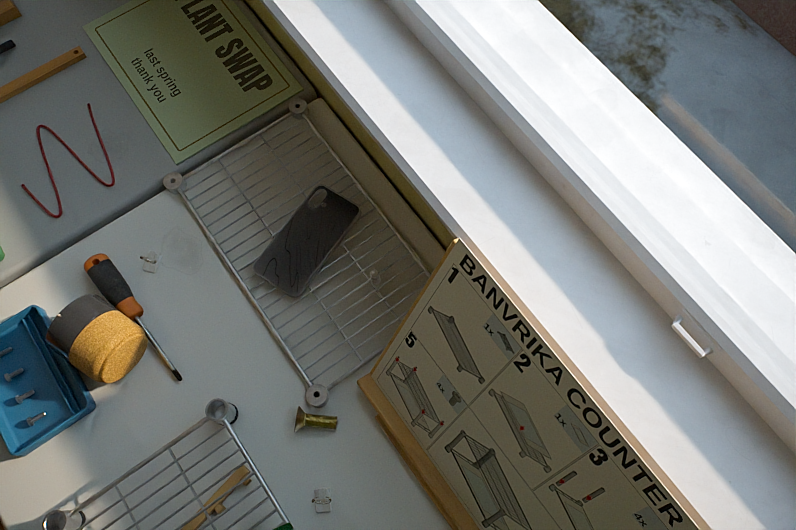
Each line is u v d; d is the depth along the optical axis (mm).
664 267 617
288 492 827
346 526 812
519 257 669
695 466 594
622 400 616
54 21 1100
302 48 772
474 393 707
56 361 885
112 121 1028
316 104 1040
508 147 716
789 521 577
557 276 661
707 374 625
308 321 898
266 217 967
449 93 742
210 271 936
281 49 1082
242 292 924
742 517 578
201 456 843
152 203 976
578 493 639
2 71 1063
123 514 781
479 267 633
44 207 969
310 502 823
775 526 575
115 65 1063
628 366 628
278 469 837
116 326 836
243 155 993
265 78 1053
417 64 757
